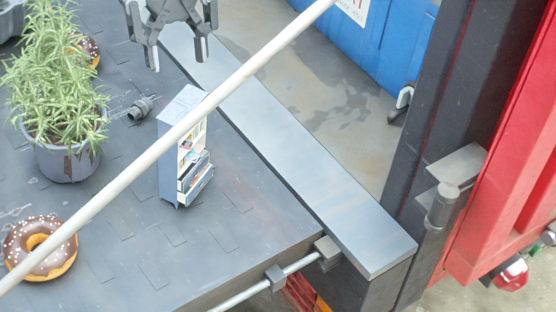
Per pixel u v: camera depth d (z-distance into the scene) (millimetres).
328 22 1479
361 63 1442
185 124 828
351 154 1300
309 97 1385
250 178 1243
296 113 1354
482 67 932
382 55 1382
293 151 1292
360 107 1381
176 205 1178
